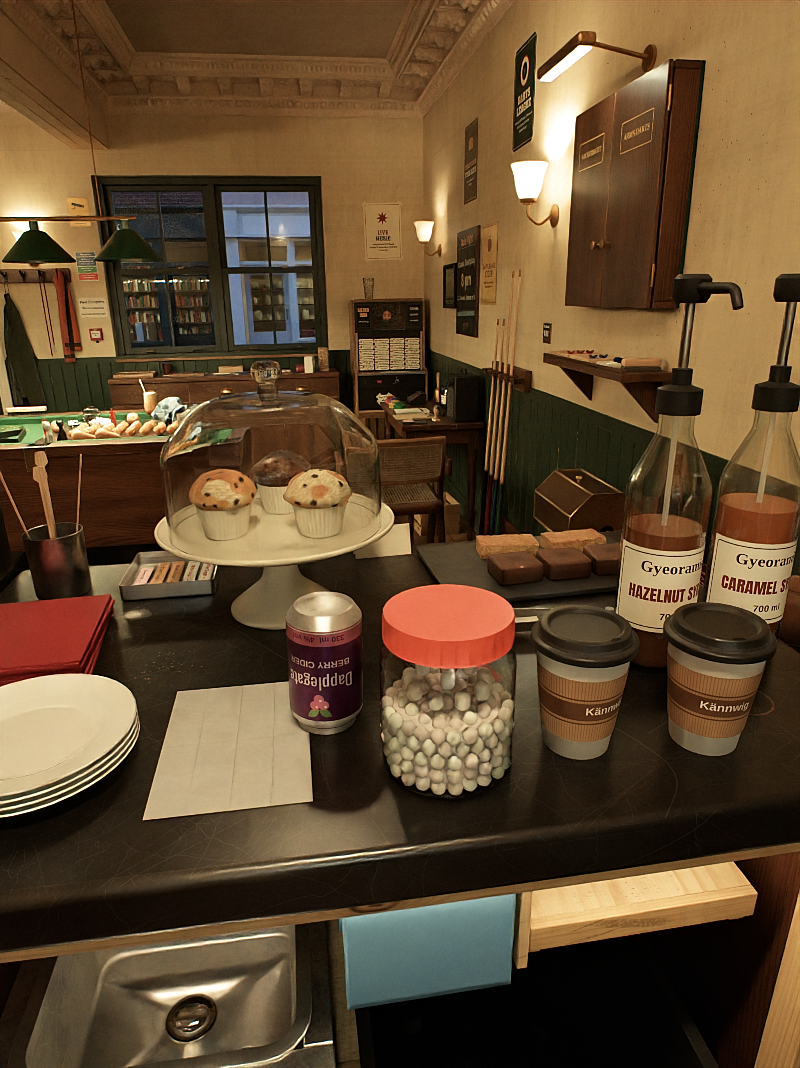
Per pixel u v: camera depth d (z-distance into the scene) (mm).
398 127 5208
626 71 2168
